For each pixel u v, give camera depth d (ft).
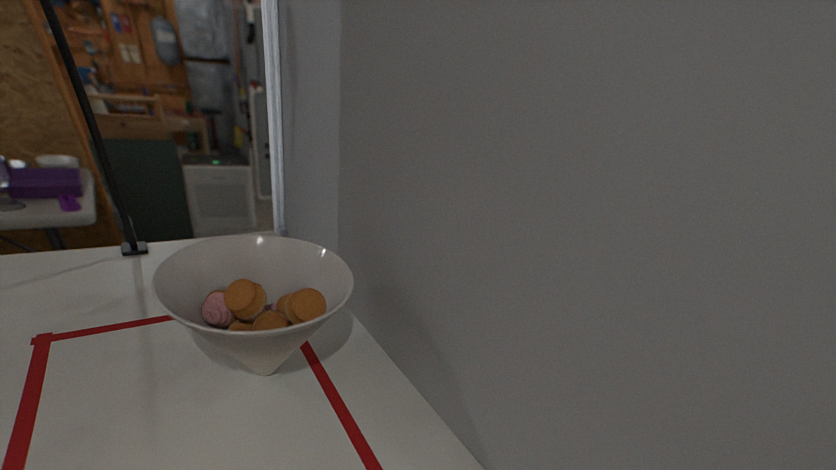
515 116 1.345
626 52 1.059
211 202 7.875
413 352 2.219
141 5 11.569
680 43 0.974
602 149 1.133
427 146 1.754
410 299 2.128
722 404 1.033
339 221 2.744
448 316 1.862
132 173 7.260
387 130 2.003
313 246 2.225
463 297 1.739
